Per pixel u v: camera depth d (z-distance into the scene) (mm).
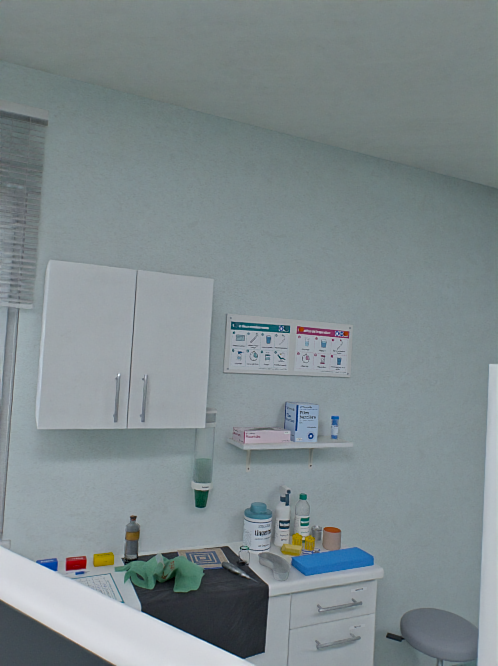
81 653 201
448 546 2748
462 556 2789
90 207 2005
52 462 1936
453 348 2782
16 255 1962
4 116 1876
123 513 2042
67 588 236
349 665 2000
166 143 2135
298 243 2390
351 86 1925
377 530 2556
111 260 2036
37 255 1923
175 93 2054
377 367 2569
